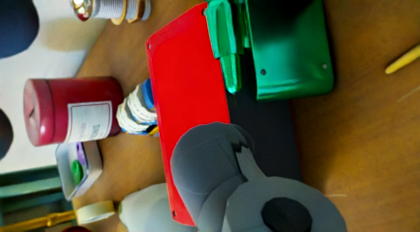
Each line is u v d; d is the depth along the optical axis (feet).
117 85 1.871
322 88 0.912
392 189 0.842
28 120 1.798
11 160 3.636
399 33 0.804
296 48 0.893
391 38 0.819
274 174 0.952
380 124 0.853
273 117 0.983
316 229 0.183
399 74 0.811
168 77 1.076
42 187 8.095
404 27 0.796
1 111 0.264
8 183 8.591
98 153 2.157
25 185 7.938
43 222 3.559
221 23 0.844
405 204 0.822
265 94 0.871
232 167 0.219
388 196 0.851
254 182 0.206
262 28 0.874
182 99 1.029
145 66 1.675
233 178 0.213
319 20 0.916
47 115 1.639
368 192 0.888
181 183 0.238
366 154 0.885
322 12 0.920
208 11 0.860
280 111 1.002
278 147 0.976
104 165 2.130
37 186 8.052
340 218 0.191
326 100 0.959
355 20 0.881
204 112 0.956
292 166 0.994
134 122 1.443
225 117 0.902
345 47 0.906
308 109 1.004
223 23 0.843
